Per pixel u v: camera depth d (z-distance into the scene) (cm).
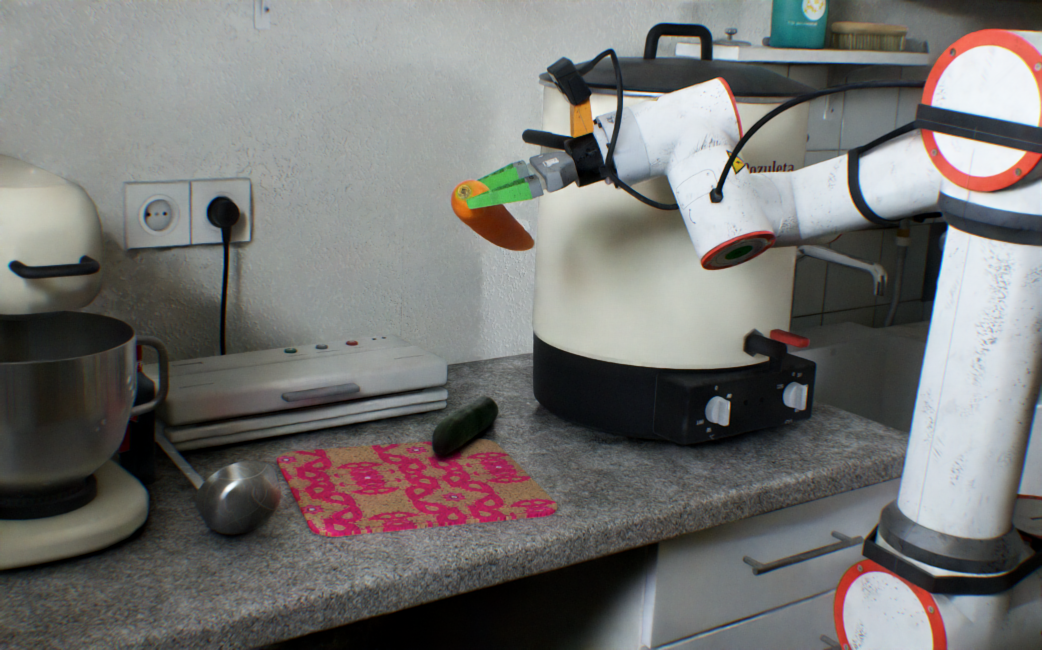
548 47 194.1
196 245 168.0
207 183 165.8
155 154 162.2
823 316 244.6
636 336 159.3
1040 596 110.0
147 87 159.8
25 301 115.0
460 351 196.5
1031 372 100.6
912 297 259.5
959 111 97.1
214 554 125.7
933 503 104.4
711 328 159.1
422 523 134.8
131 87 158.7
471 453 156.5
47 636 108.4
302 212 175.9
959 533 103.9
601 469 154.3
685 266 156.7
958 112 97.0
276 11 167.6
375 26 176.4
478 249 194.4
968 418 101.5
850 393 232.1
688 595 152.5
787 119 158.0
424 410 170.3
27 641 107.4
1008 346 99.3
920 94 247.4
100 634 109.2
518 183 132.1
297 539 130.2
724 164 131.0
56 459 119.7
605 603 156.3
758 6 217.8
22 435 117.0
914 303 260.3
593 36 198.6
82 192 118.9
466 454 156.1
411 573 124.5
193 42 162.0
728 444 165.6
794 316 239.8
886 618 107.5
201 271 169.1
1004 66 93.6
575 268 162.0
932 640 103.8
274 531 131.8
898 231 247.4
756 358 163.5
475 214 133.0
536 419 171.7
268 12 166.5
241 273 172.5
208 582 119.8
